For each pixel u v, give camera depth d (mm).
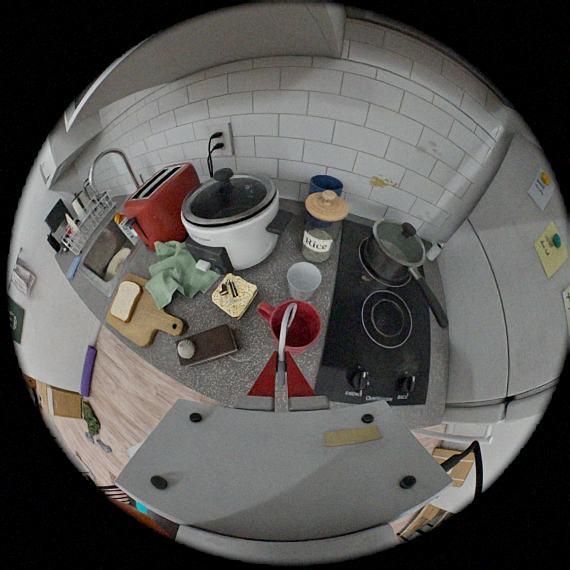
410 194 419
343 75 187
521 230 128
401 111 222
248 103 295
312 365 326
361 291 406
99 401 680
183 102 267
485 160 183
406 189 411
